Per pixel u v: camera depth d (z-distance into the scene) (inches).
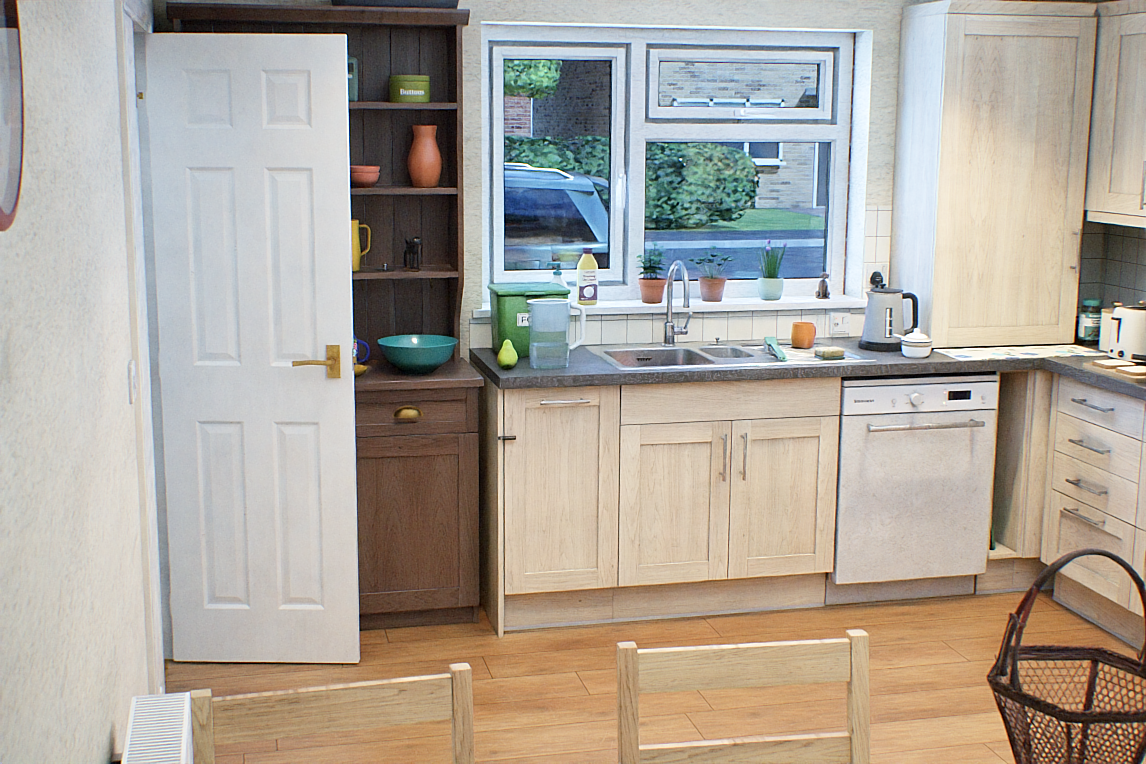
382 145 197.96
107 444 100.53
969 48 201.40
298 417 176.13
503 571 191.11
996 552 208.99
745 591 201.86
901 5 212.98
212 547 179.44
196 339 174.73
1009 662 70.45
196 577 180.05
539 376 184.97
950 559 205.01
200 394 175.75
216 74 168.96
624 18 203.76
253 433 176.57
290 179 170.95
